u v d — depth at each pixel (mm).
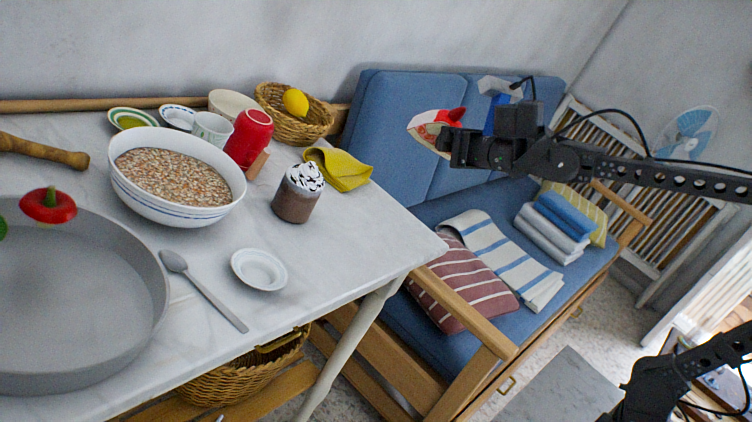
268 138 1293
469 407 1908
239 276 1003
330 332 2140
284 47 1595
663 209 3619
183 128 1300
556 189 3079
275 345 1060
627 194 3782
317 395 1701
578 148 934
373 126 1862
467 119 2395
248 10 1416
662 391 962
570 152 930
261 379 1471
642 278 3852
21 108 1111
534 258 2602
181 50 1346
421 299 1865
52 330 786
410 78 1937
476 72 2634
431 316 1833
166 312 831
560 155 938
